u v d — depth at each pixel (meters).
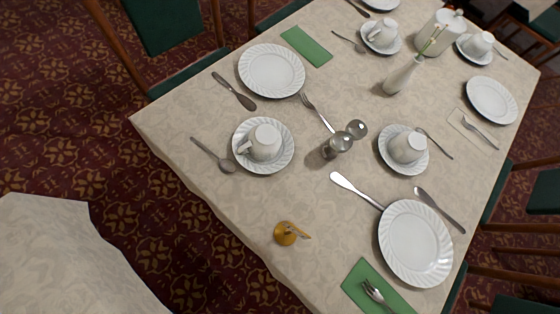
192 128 0.551
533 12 1.479
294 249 0.491
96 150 1.202
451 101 0.750
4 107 1.199
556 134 1.916
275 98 0.627
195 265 1.091
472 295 1.280
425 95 0.739
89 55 1.400
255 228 0.492
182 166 0.513
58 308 0.387
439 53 0.799
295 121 0.612
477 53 0.826
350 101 0.672
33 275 0.397
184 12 0.787
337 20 0.797
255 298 1.085
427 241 0.545
